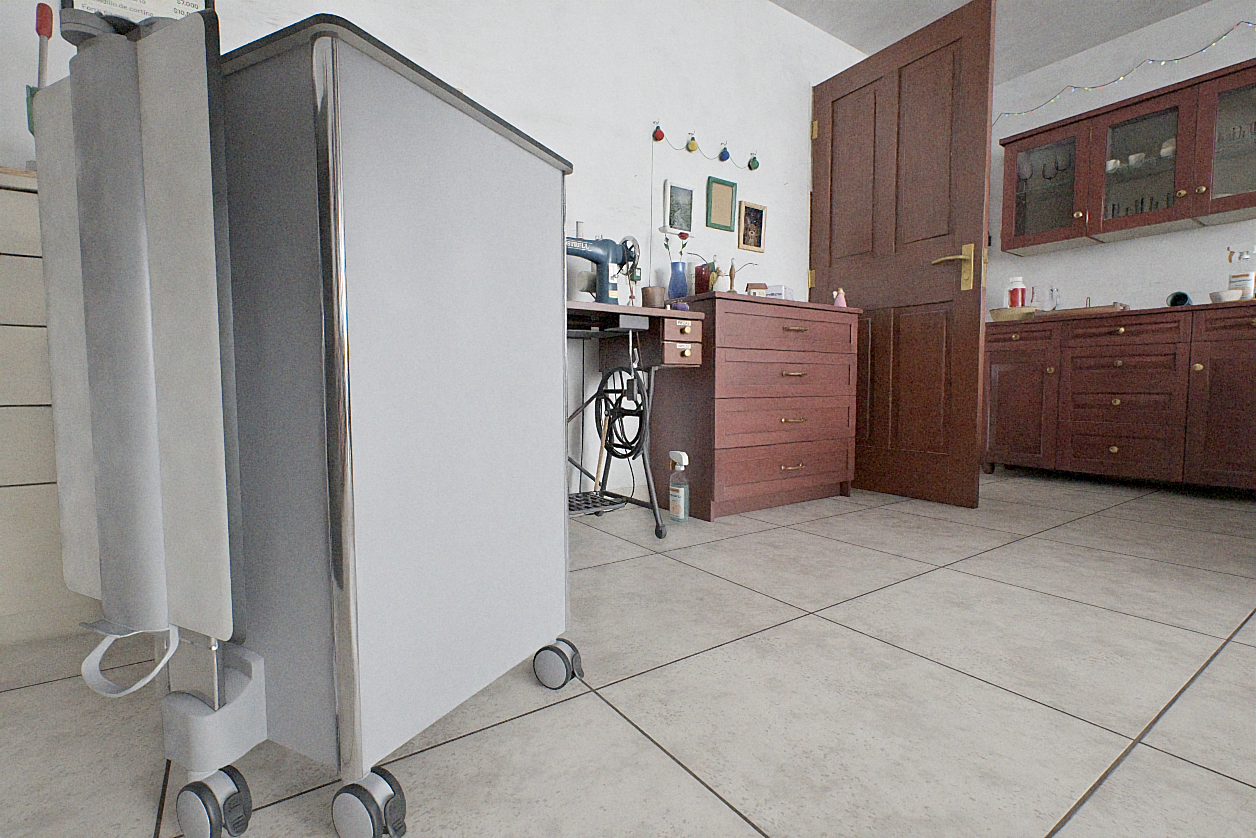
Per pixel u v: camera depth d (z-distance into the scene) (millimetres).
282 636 667
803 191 2940
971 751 808
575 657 965
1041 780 748
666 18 2399
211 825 620
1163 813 690
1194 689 970
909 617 1272
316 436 620
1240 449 2439
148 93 544
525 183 863
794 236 2918
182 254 535
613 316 1819
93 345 585
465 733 852
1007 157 3233
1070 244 3129
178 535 566
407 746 822
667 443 2348
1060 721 879
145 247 558
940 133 2404
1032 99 3358
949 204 2389
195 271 527
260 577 679
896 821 679
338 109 580
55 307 652
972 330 2320
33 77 1364
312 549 634
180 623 573
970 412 2337
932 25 2411
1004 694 956
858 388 2778
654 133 2394
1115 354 2772
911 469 2560
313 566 635
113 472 581
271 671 680
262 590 679
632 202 2348
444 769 772
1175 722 876
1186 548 1801
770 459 2305
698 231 2555
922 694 956
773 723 875
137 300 558
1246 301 2398
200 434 539
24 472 1091
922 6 2775
